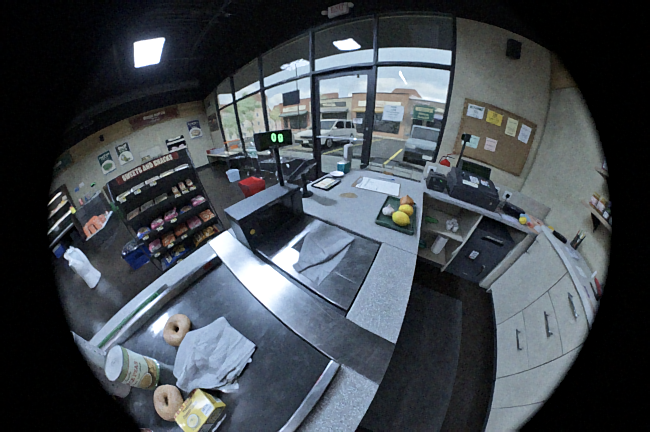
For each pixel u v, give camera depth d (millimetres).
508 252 838
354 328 289
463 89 1075
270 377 199
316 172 3075
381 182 990
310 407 147
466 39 669
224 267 412
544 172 721
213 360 185
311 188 900
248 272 405
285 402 163
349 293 363
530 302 459
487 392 361
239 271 405
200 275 373
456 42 765
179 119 3615
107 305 562
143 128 2589
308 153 6032
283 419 136
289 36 1609
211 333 236
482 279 1093
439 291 1132
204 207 1512
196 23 1009
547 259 428
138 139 2585
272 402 160
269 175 3682
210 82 3280
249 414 132
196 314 277
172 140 3713
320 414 149
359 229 577
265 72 3395
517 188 1185
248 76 3437
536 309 384
